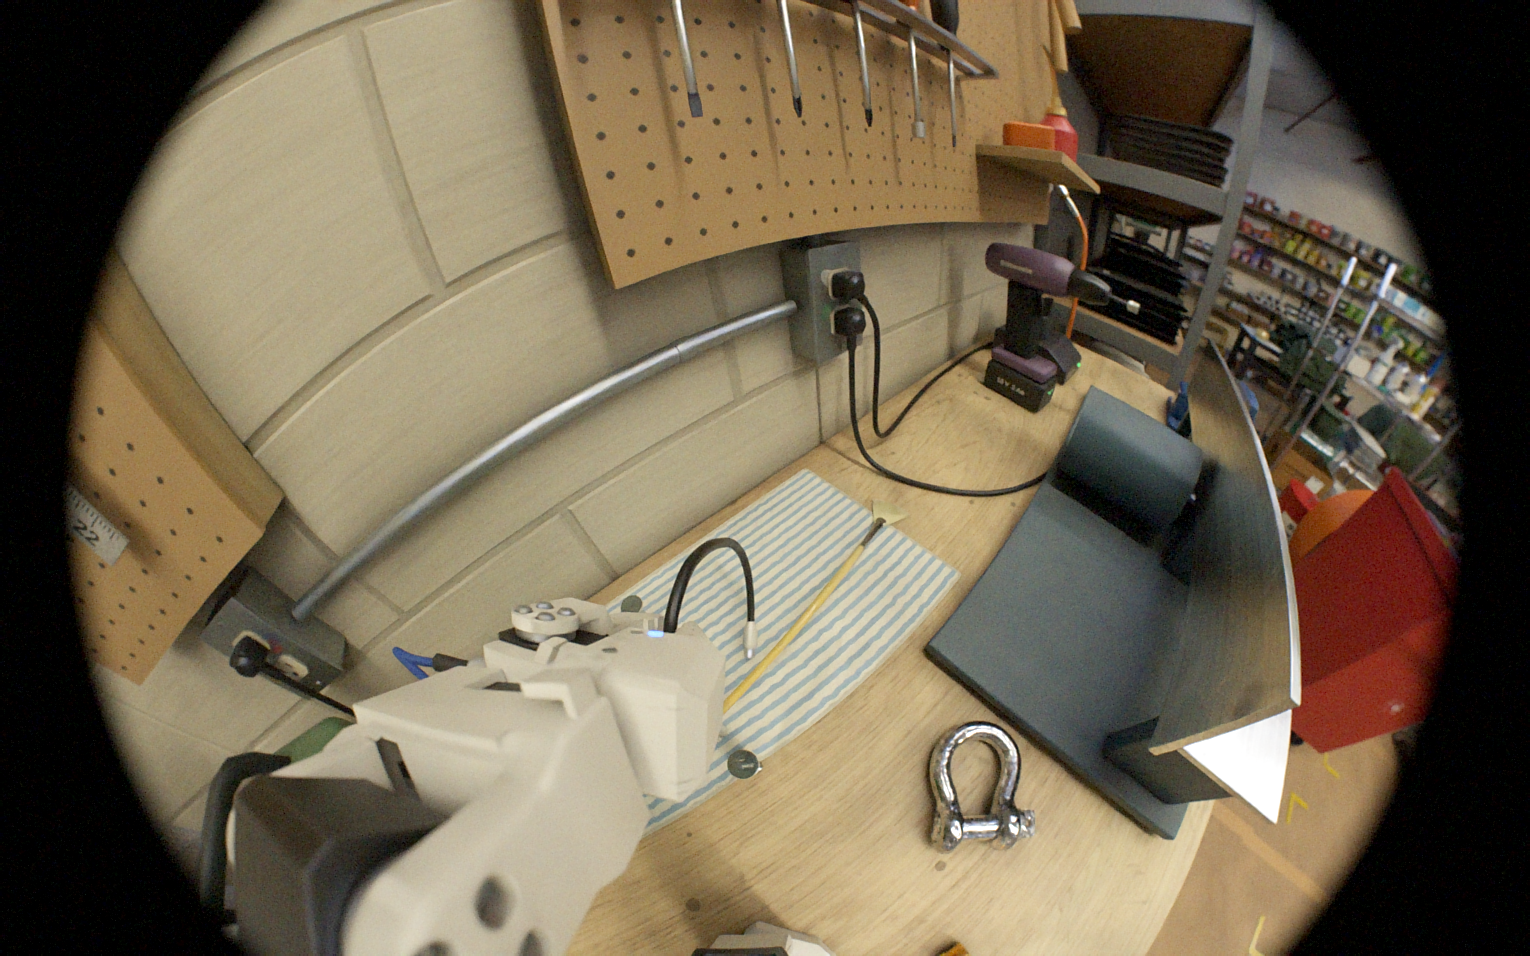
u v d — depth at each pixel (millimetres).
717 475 403
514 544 280
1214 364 228
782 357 374
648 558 393
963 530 357
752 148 176
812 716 255
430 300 151
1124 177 371
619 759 50
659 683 71
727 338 298
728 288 293
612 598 359
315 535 142
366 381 141
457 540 238
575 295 217
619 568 376
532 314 204
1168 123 225
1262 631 63
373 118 61
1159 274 538
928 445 459
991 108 262
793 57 120
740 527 405
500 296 182
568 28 72
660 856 179
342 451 143
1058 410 479
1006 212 406
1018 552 301
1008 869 132
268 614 101
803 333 346
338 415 133
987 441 449
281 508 115
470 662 79
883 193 259
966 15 153
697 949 91
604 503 326
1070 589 260
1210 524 158
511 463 247
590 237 200
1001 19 167
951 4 114
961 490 387
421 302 147
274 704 116
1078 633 230
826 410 466
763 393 387
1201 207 266
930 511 383
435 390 180
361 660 194
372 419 154
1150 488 236
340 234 86
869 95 160
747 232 214
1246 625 77
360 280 110
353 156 66
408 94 65
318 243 78
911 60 153
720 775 227
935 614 299
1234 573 105
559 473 281
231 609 71
